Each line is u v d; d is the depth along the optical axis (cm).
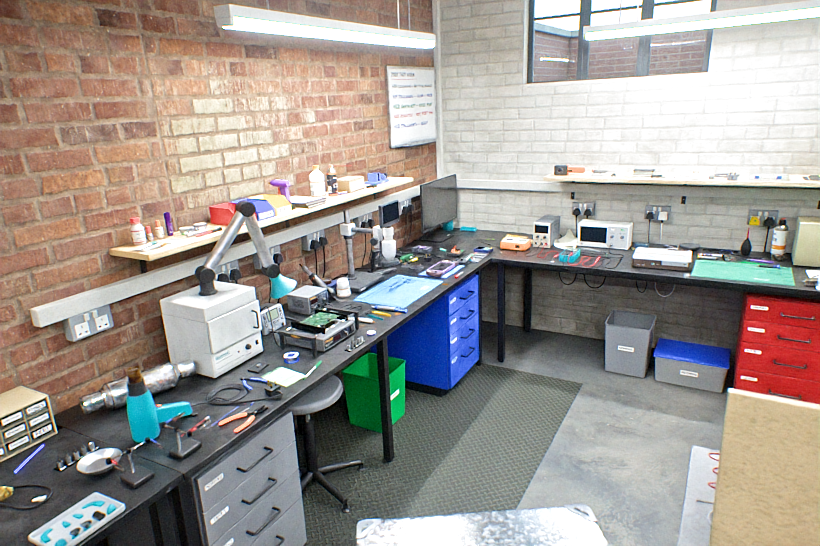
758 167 334.1
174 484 160.6
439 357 333.7
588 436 297.6
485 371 370.5
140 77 213.6
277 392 201.2
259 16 200.4
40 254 189.8
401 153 382.6
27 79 181.3
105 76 202.3
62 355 199.7
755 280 294.6
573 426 306.8
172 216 231.7
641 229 374.8
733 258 325.2
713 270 312.8
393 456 284.7
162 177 225.9
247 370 221.3
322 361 226.7
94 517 145.1
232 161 255.5
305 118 294.9
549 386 348.5
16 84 178.8
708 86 334.7
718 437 293.1
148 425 175.6
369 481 270.4
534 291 424.2
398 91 368.3
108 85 203.3
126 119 210.4
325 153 312.2
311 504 257.3
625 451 284.5
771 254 333.2
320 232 309.2
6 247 181.0
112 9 202.0
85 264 202.8
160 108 221.8
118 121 208.0
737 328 364.0
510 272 429.5
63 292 197.5
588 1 360.5
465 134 415.6
